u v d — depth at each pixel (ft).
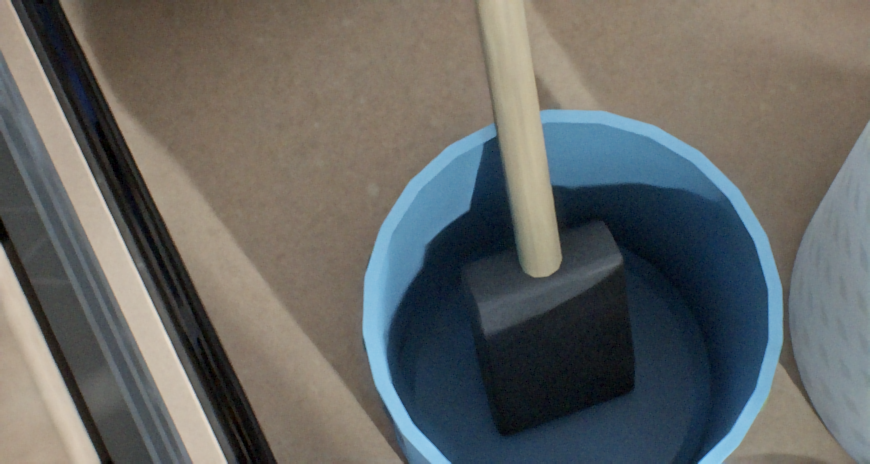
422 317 2.042
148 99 2.114
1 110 0.326
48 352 0.255
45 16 3.166
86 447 0.247
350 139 2.105
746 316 1.851
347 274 2.073
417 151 2.102
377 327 1.762
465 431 2.024
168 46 2.127
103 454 0.267
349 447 2.033
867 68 2.123
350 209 2.088
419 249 1.900
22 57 1.501
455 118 2.110
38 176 0.325
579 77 2.120
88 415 0.272
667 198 1.885
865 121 2.110
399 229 1.788
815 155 2.102
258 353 2.054
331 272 2.073
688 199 1.853
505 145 1.748
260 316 2.063
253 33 2.130
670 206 1.897
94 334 0.258
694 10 2.137
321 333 2.059
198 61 2.123
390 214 1.774
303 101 2.114
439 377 2.036
